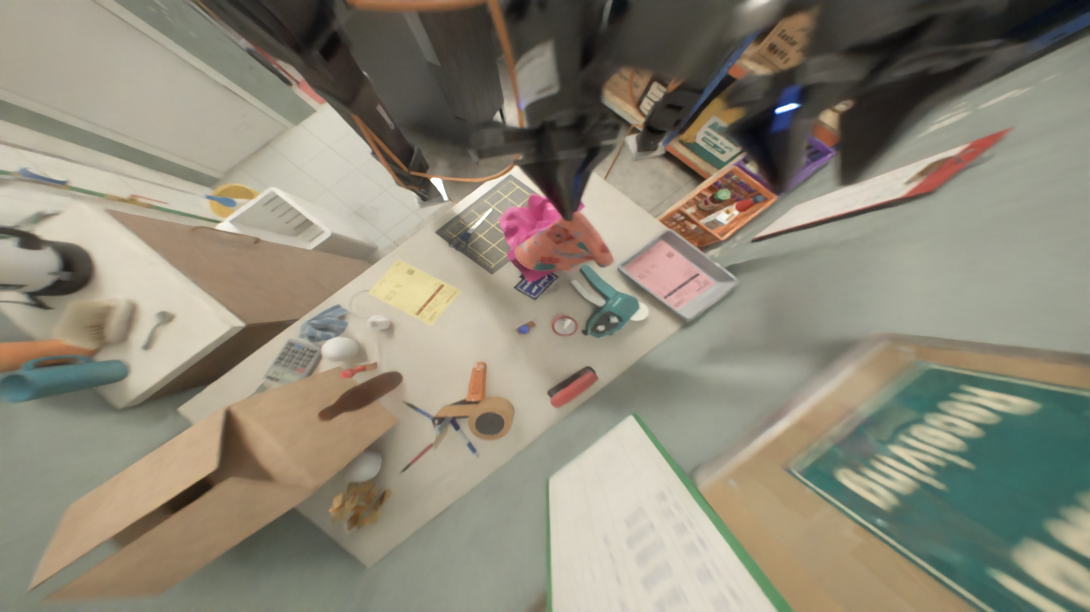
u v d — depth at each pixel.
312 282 0.802
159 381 0.485
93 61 0.895
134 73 0.967
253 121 1.305
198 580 0.386
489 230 0.532
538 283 0.515
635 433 0.314
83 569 0.338
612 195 0.539
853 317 0.282
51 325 0.487
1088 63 0.405
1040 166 0.294
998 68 0.115
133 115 1.049
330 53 0.201
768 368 0.297
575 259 0.355
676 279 0.524
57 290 0.467
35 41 0.806
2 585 0.300
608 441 0.334
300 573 0.457
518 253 0.382
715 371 0.351
